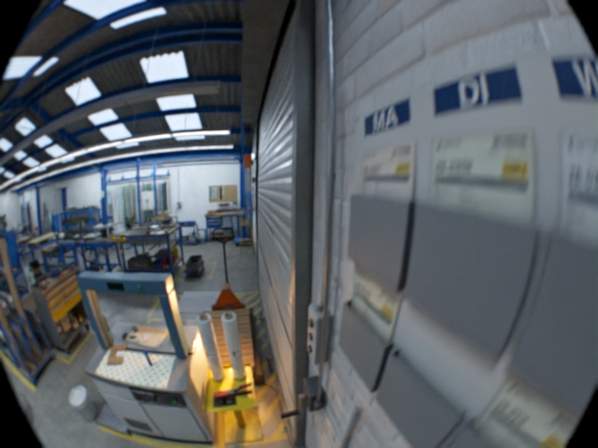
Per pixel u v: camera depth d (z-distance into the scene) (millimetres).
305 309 767
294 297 747
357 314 411
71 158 3461
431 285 205
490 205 141
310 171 682
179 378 780
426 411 172
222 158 6361
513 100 93
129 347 834
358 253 376
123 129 3819
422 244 222
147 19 1364
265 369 1784
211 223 6159
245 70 1465
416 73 226
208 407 835
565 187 51
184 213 6355
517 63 72
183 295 2961
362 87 371
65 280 1063
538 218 86
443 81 177
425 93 212
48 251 1765
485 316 126
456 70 153
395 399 239
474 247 148
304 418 916
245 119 2854
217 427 1042
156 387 660
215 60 2925
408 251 262
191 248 5503
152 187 5642
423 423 169
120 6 789
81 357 919
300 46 587
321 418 672
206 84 1940
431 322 221
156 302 2592
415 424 183
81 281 616
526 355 68
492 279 124
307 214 704
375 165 345
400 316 285
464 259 160
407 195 269
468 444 87
